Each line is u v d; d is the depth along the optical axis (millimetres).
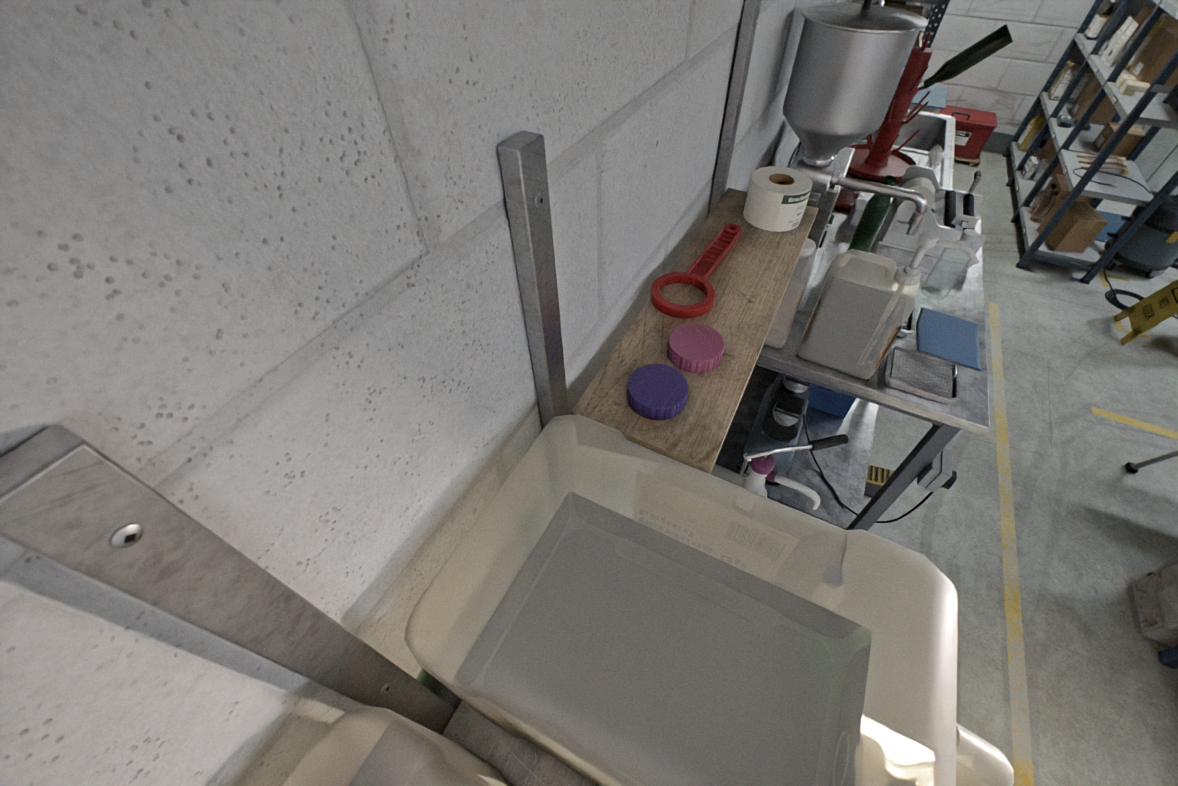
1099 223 2820
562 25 338
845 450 1873
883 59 905
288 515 266
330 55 205
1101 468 2070
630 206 566
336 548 310
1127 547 1835
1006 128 4101
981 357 1223
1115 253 2800
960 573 1760
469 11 262
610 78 423
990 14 3700
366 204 245
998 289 2912
